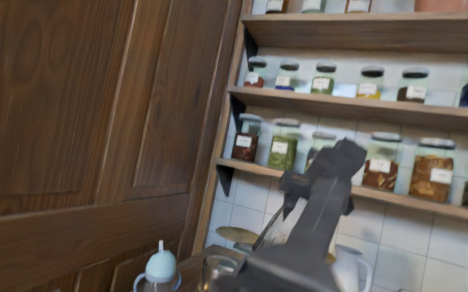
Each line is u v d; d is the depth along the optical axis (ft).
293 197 1.654
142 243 2.752
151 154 2.656
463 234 2.888
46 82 1.618
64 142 1.791
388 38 3.008
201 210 4.029
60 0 1.609
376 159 2.745
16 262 1.627
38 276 1.773
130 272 2.678
